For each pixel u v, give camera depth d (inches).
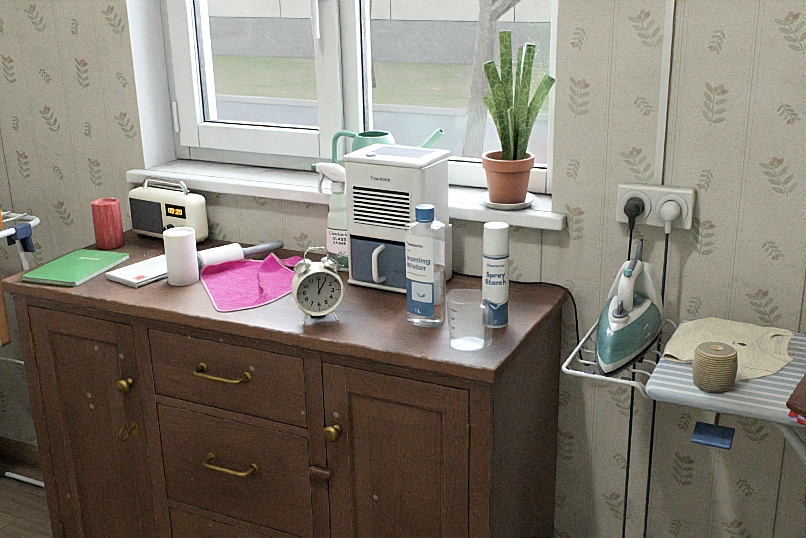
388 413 71.79
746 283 74.41
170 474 84.30
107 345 83.25
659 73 72.45
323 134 91.81
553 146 77.92
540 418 79.63
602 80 74.51
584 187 77.82
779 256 72.68
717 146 72.21
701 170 73.28
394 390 70.69
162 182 93.59
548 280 81.78
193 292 81.26
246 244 93.87
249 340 75.40
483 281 71.98
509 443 72.67
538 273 81.99
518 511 77.24
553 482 86.25
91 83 97.58
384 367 70.40
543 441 81.40
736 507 80.54
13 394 118.62
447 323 73.55
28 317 86.22
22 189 106.77
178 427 82.03
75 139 100.92
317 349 71.88
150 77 96.90
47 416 89.35
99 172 100.86
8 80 102.59
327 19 87.84
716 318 72.38
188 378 79.69
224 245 93.71
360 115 90.68
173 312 77.25
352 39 88.30
